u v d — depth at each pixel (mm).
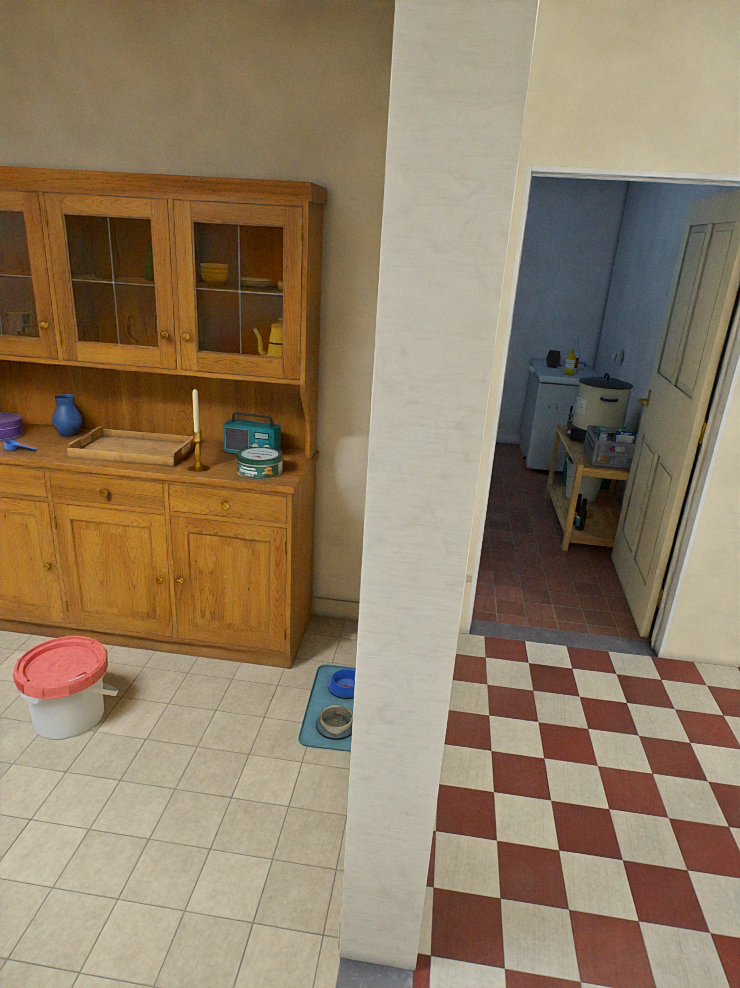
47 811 2123
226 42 2430
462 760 2435
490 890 1952
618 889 1978
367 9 2332
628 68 2292
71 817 2107
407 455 1202
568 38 2283
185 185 2349
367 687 1407
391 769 1482
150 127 2572
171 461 2648
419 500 1232
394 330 1123
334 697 2719
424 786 1487
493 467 5649
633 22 2242
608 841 2137
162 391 2944
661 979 1740
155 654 2929
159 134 2577
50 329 2636
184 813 2146
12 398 3058
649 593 3201
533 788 2328
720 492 2796
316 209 2465
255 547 2656
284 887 1923
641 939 1838
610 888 1980
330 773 2340
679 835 2175
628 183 5411
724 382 2697
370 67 2396
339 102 2451
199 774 2302
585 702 2786
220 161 2583
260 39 2411
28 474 2671
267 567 2688
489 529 4420
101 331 2885
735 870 2062
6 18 2500
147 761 2344
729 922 1900
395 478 1222
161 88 2516
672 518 3025
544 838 2134
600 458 3987
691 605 3005
